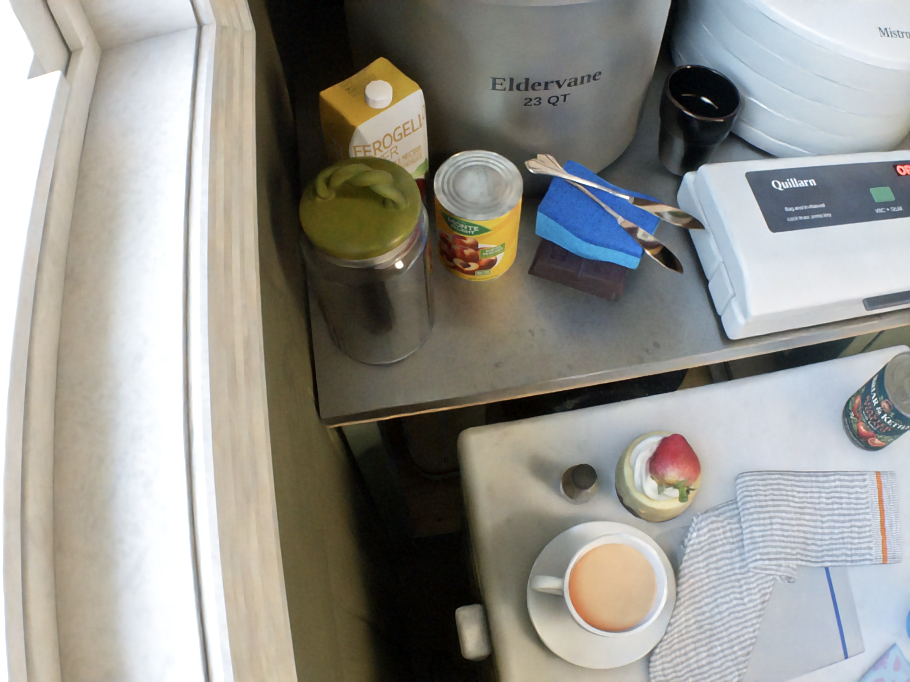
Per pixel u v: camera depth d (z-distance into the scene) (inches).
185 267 12.06
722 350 26.55
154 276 11.85
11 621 7.63
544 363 26.49
